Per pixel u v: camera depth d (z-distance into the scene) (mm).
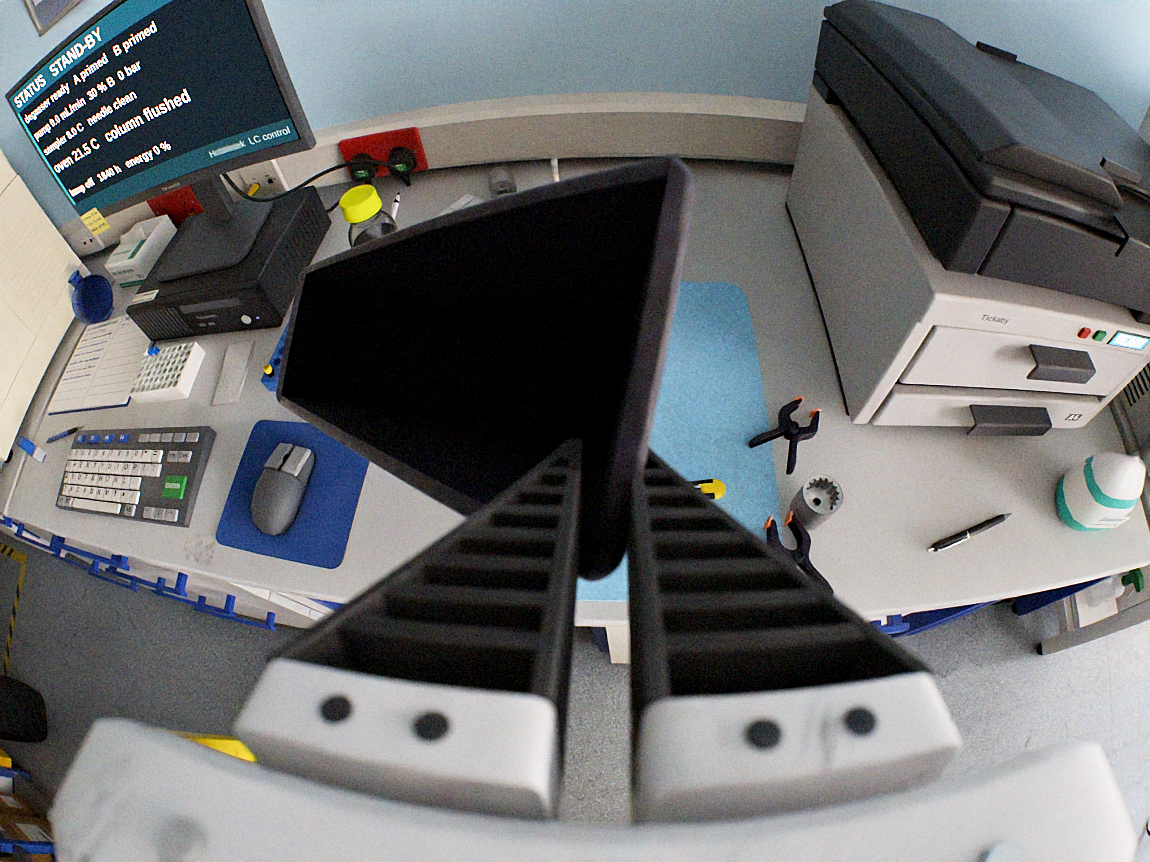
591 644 1287
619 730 1169
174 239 709
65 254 714
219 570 503
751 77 681
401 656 68
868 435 536
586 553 117
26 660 1205
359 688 56
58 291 712
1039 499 472
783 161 758
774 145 735
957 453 515
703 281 664
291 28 593
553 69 700
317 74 678
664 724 53
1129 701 909
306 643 62
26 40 394
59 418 653
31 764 965
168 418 622
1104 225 246
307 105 729
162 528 533
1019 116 262
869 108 407
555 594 75
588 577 114
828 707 52
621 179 120
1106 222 243
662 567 82
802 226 660
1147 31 312
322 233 763
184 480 544
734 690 68
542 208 148
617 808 1065
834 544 480
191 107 451
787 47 624
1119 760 814
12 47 386
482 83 722
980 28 493
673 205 110
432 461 200
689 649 64
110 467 560
